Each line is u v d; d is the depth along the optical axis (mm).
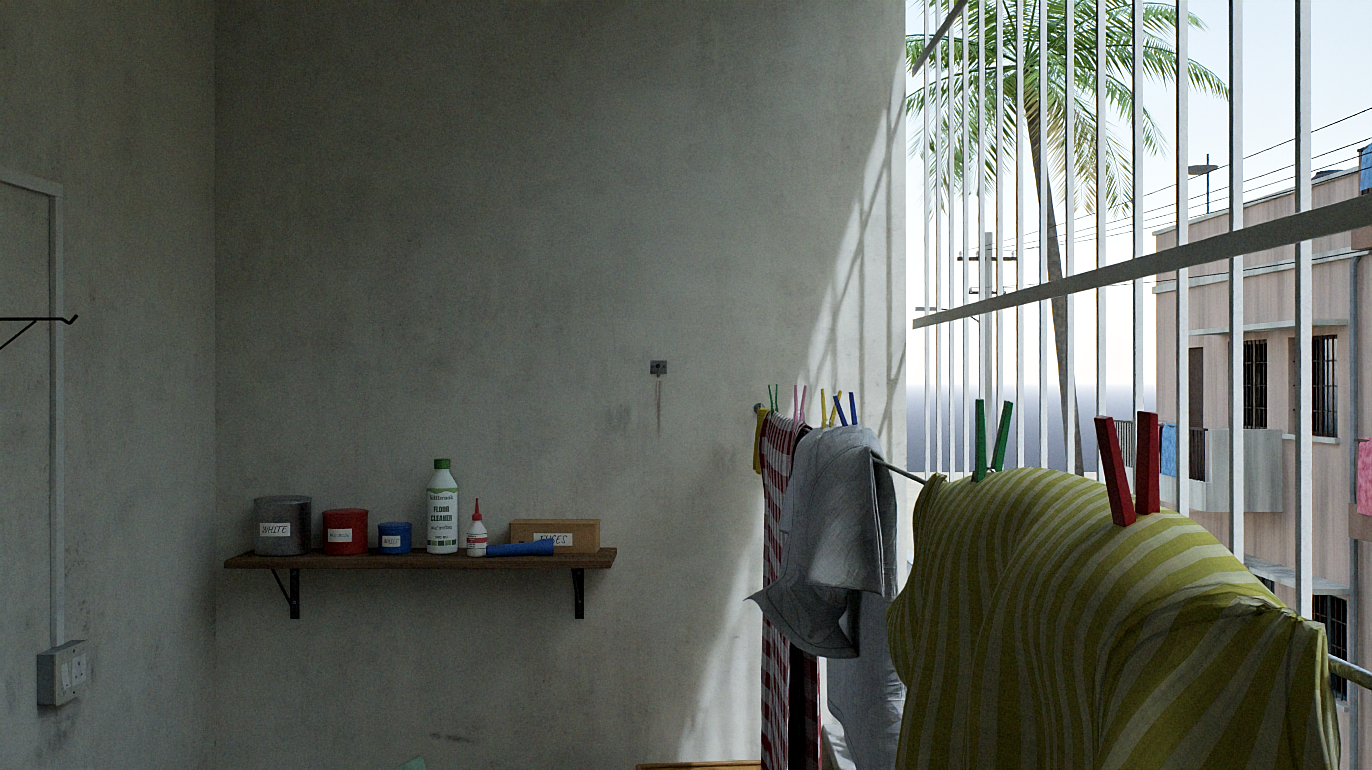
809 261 2759
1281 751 288
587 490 2763
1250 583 326
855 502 1022
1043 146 1752
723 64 2760
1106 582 374
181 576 2584
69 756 2120
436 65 2765
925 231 2627
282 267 2767
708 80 2760
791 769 2047
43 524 2036
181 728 2583
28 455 1991
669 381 2761
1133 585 358
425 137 2765
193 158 2650
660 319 2761
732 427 2761
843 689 1354
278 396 2768
